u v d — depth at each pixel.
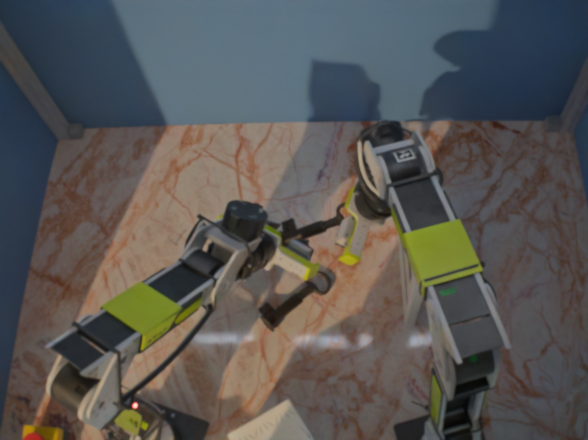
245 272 0.925
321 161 1.289
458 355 0.638
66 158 1.337
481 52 1.111
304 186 1.266
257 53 1.135
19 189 1.189
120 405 0.735
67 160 1.335
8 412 1.098
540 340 1.097
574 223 1.191
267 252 0.976
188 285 0.829
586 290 1.130
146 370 1.121
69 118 1.332
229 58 1.149
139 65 1.168
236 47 1.121
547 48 1.090
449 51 1.113
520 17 1.023
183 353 1.131
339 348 1.118
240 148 1.316
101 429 0.744
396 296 1.153
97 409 0.700
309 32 1.081
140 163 1.317
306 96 1.251
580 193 1.219
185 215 1.255
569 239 1.178
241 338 1.137
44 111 1.267
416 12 1.027
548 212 1.206
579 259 1.158
